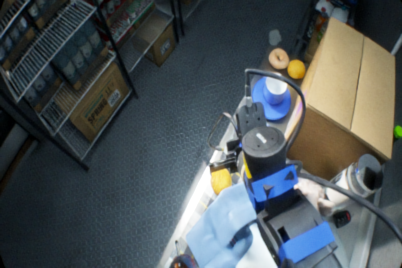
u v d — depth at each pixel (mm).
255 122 328
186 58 2028
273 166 255
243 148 274
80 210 1512
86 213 1501
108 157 1669
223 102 1810
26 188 1595
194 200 647
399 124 592
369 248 503
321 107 468
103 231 1447
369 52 528
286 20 2170
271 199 263
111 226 1459
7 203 1545
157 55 1898
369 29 1315
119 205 1516
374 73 499
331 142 504
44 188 1590
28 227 1466
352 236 573
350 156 490
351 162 501
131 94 1898
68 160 1677
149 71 1991
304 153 605
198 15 2261
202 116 1768
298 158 642
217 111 1779
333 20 579
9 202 1549
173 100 1847
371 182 392
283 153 257
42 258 1376
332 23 574
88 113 1414
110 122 1796
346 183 445
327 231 217
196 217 625
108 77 1450
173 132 1724
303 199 262
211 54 2030
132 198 1532
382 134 432
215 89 1868
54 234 1445
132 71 2004
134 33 1786
